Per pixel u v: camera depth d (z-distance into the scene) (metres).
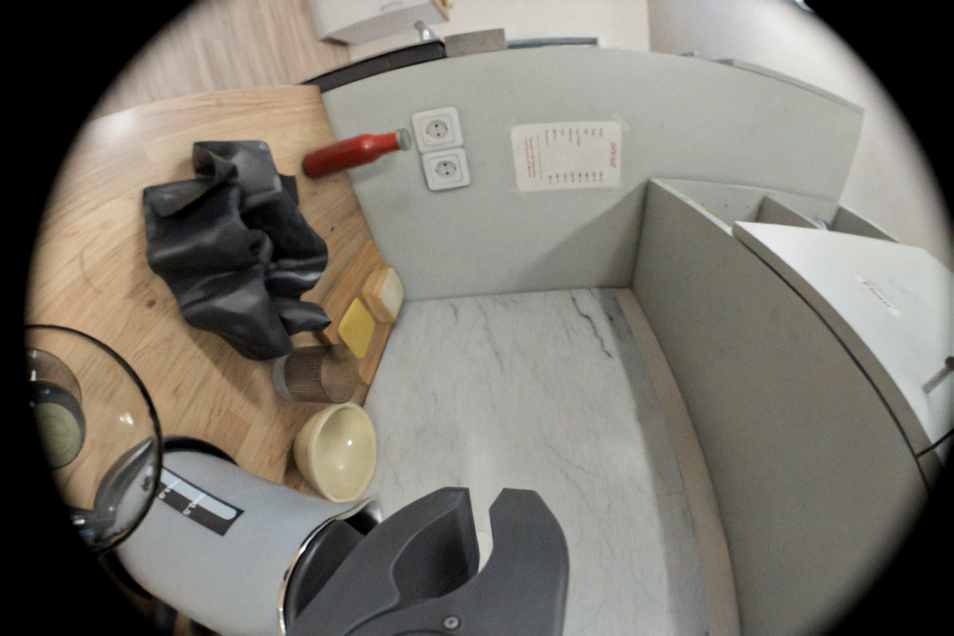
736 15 0.582
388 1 0.978
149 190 0.135
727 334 0.329
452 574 0.099
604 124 0.425
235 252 0.201
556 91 0.388
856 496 0.108
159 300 0.171
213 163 0.176
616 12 1.265
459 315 0.702
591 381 0.516
